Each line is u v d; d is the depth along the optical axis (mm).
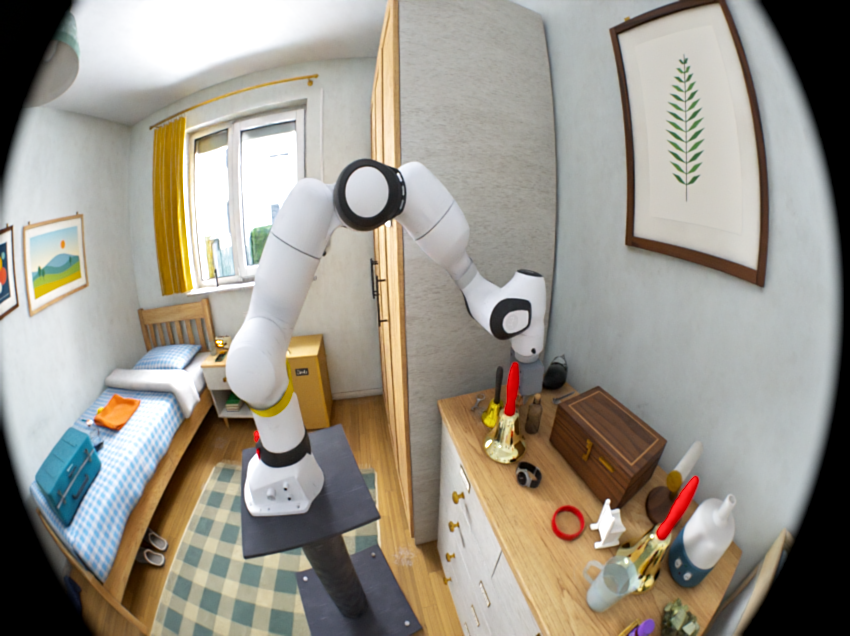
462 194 754
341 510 512
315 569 601
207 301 1772
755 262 190
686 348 394
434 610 791
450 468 756
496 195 777
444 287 810
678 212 384
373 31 1339
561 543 354
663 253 441
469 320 856
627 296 586
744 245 215
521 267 856
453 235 494
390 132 790
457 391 913
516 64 682
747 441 180
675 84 290
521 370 639
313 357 1745
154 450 860
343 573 637
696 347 364
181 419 1192
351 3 1027
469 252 801
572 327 829
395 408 1267
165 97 1159
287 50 1344
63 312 589
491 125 720
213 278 1893
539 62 692
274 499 472
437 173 723
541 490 478
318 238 439
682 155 338
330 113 1725
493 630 409
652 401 491
